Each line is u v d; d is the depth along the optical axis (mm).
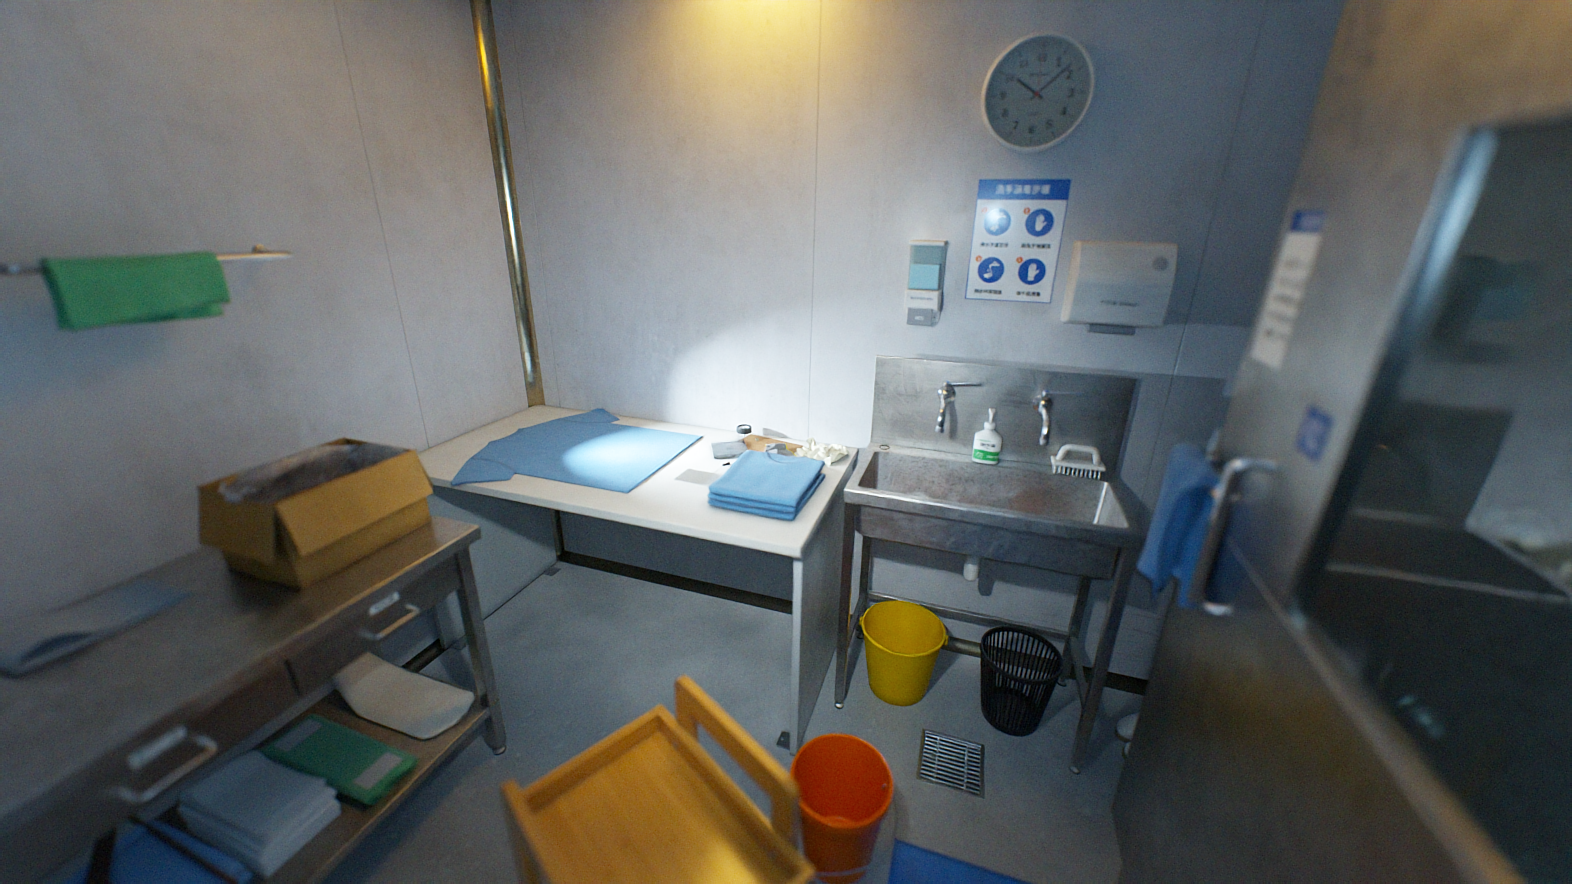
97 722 969
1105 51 1573
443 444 2141
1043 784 1759
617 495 1776
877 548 2295
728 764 1806
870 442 2089
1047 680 1800
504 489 1803
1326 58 1439
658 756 1344
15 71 1135
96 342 1285
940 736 1919
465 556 1593
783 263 2046
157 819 1418
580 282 2338
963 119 1730
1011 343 1889
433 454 2052
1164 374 1777
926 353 1987
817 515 1676
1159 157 1609
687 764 1325
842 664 1948
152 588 1302
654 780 1287
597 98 2070
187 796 1377
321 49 1633
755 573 2530
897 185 1846
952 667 2211
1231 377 1723
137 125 1304
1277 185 1548
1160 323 1606
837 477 1922
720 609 2515
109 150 1268
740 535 1565
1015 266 1812
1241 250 1617
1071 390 1819
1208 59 1510
